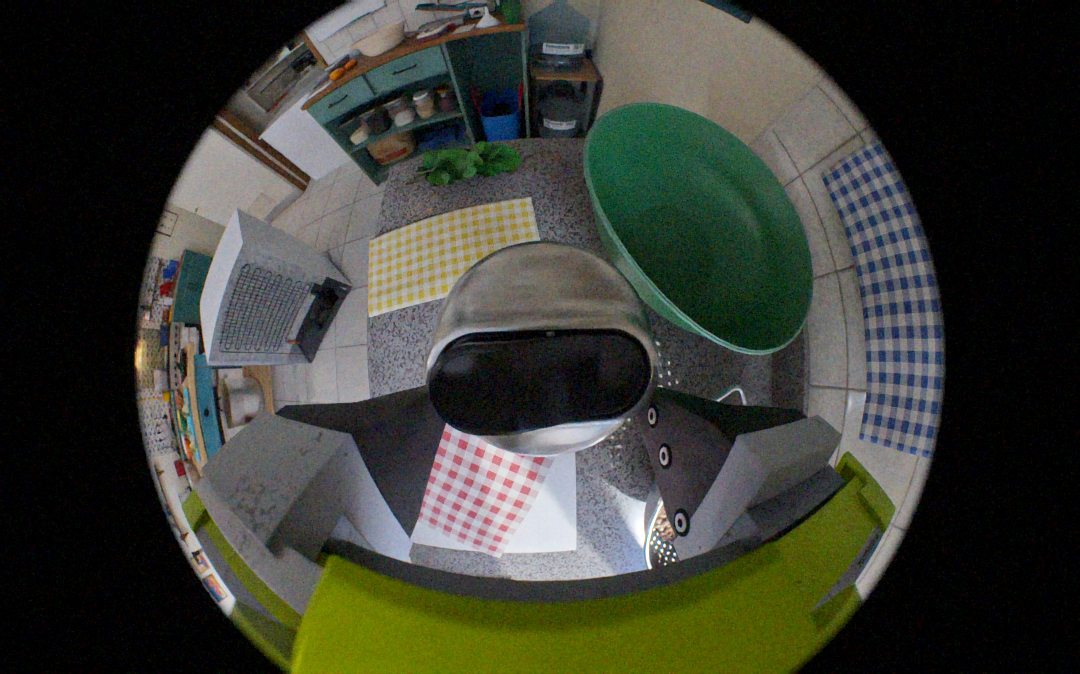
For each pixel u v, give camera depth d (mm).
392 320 277
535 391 51
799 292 169
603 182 225
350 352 1185
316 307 1015
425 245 274
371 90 448
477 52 563
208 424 394
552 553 276
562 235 277
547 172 278
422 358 277
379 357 276
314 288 899
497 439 75
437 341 55
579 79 638
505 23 291
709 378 277
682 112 157
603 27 350
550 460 267
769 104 107
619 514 276
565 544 275
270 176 731
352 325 1185
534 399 52
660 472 66
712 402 60
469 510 265
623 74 472
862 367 111
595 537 276
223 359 474
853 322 123
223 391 631
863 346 108
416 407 63
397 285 274
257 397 910
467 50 533
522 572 276
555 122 979
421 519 266
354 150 797
